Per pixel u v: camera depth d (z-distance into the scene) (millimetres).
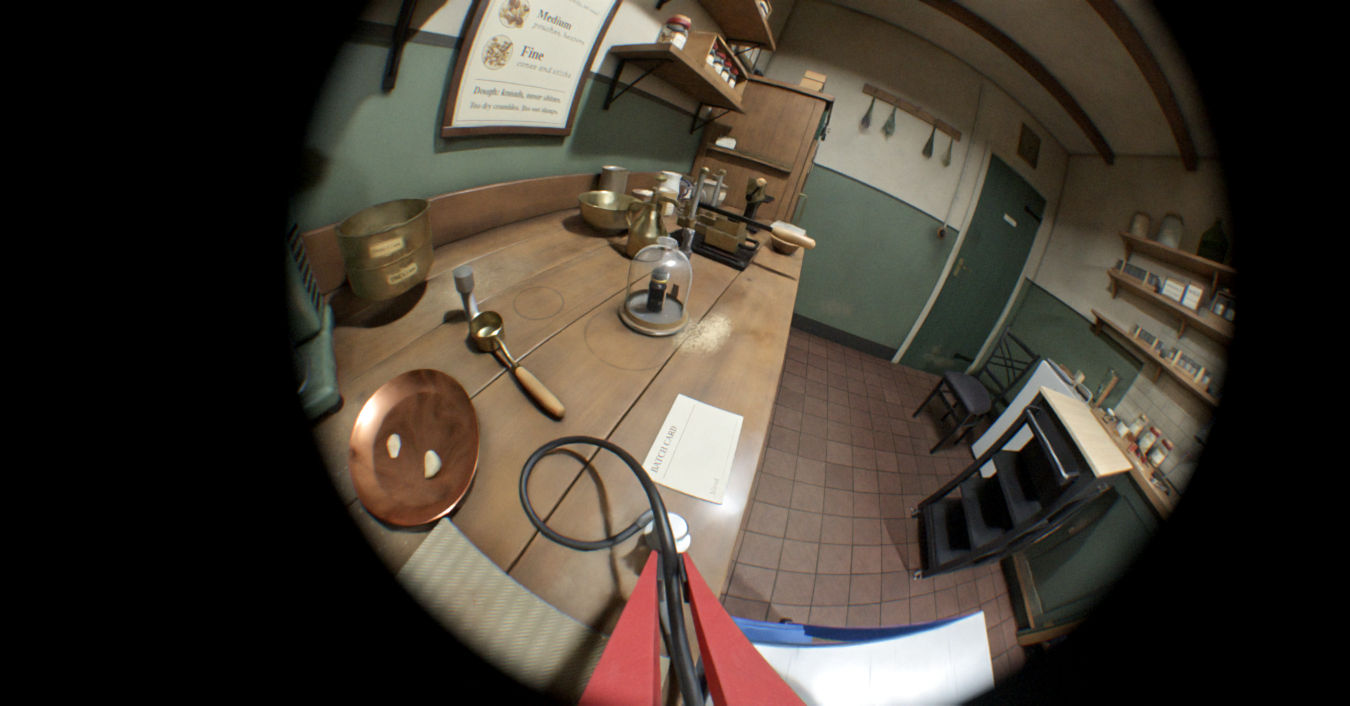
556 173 532
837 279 2062
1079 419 338
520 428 135
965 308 1916
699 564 102
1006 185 1521
